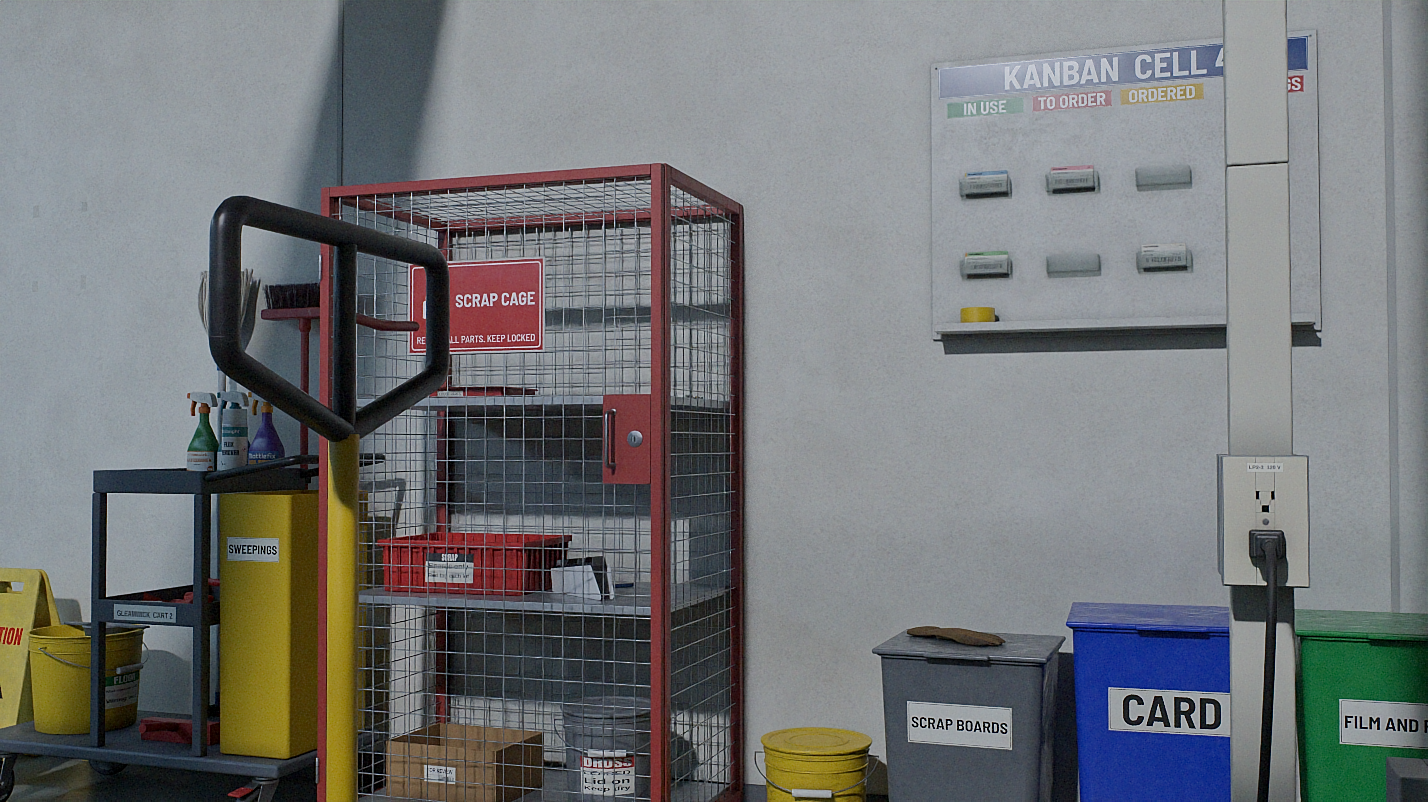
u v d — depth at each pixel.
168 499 4.148
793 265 3.523
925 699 2.972
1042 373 3.312
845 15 3.494
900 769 2.994
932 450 3.394
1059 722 3.278
